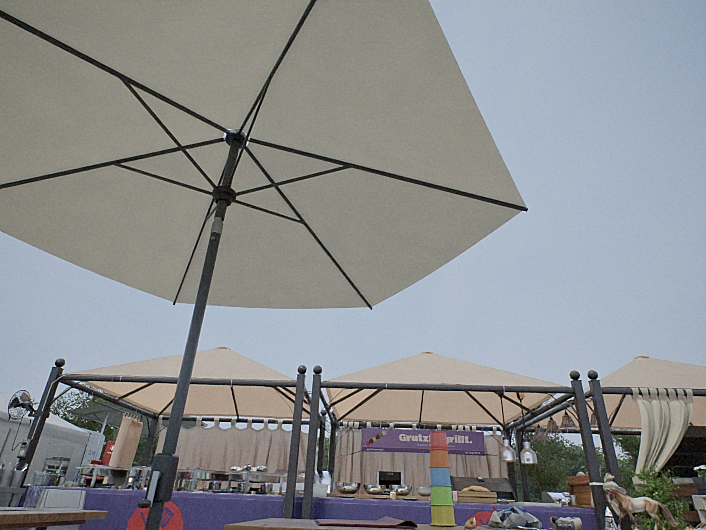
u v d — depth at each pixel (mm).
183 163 2496
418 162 2097
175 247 2963
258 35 1607
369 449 7623
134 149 2337
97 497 4844
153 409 7693
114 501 4823
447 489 1776
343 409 7286
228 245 2979
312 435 4995
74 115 2008
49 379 5378
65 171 2349
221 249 3007
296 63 1741
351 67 1647
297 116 2073
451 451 7580
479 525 4716
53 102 1912
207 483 7515
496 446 7682
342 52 1596
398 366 6115
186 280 3234
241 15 1500
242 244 2964
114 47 1693
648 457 4680
